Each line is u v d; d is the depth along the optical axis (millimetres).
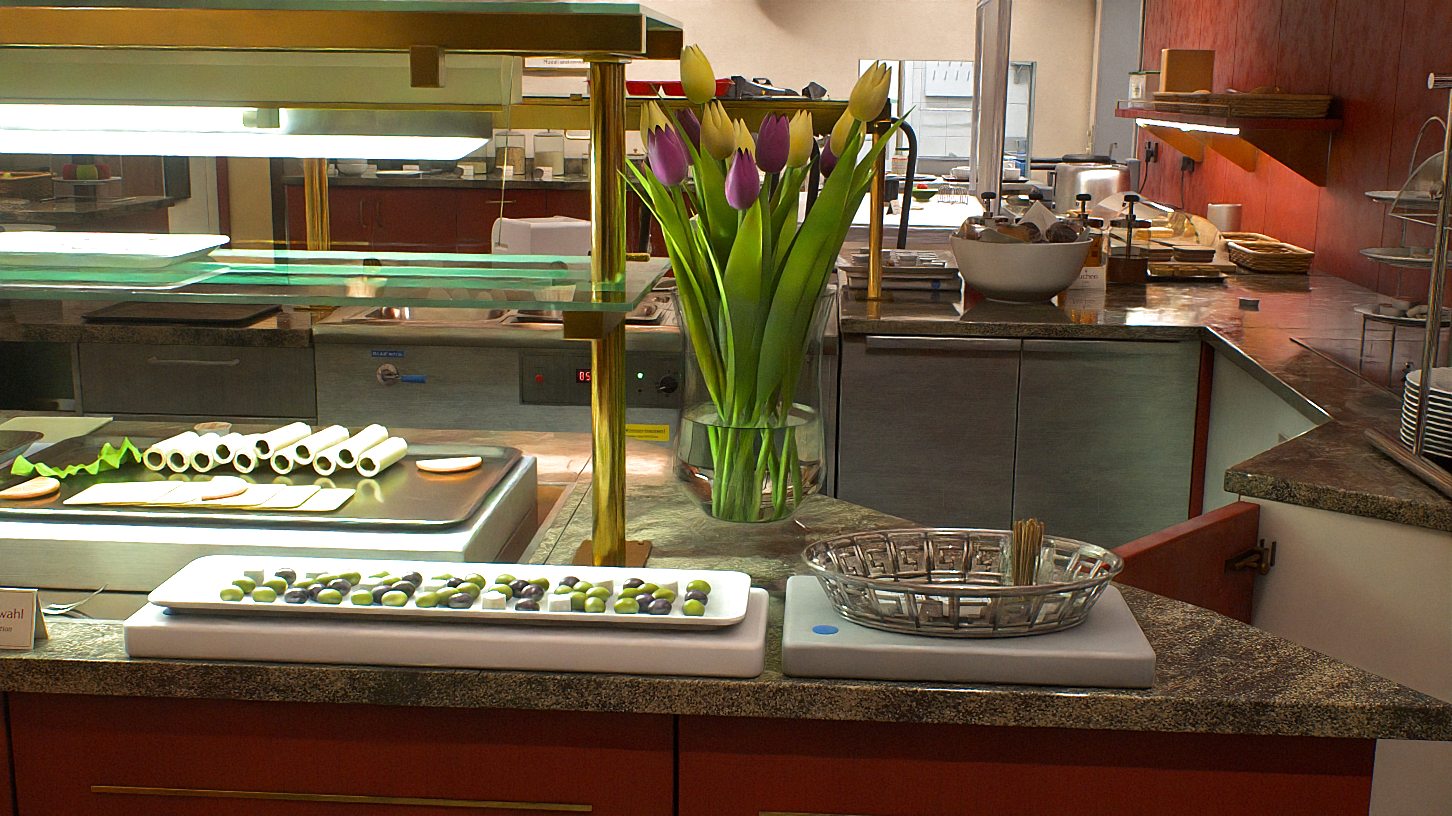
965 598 1334
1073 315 3335
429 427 3374
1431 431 2043
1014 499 3333
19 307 3578
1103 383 3272
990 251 3433
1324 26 4261
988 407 3297
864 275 3690
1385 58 3790
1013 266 3428
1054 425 3296
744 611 1293
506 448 1791
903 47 8009
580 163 8183
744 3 8011
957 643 1275
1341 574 1929
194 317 3437
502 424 3363
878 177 3484
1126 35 7672
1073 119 8032
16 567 1470
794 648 1271
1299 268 4150
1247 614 1989
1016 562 1345
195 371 3379
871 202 3506
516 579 1361
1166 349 3224
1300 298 3658
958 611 1272
